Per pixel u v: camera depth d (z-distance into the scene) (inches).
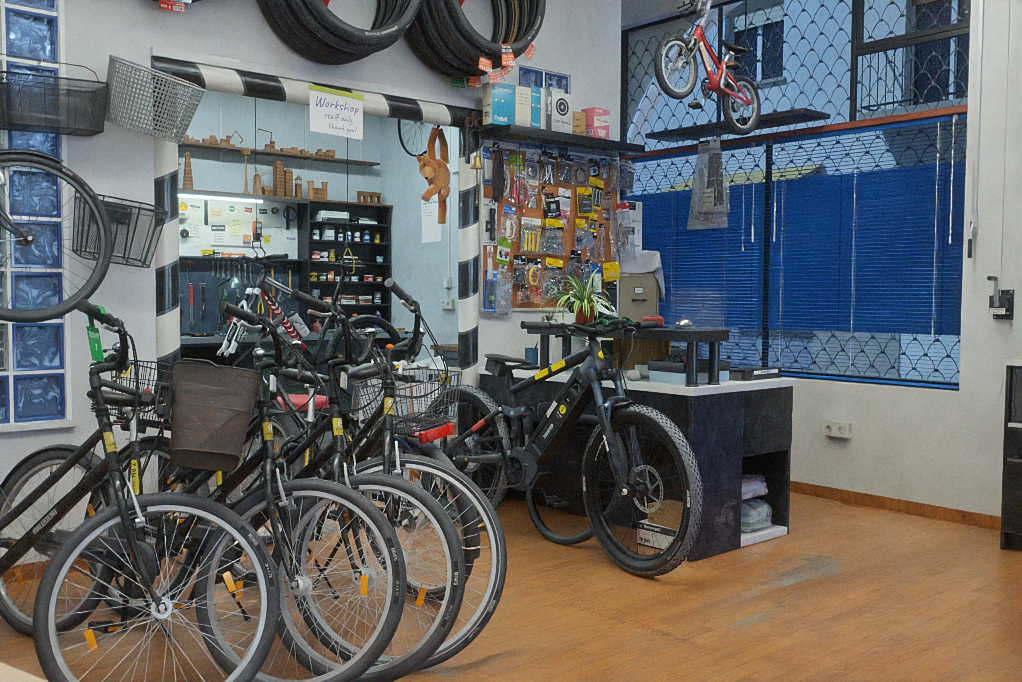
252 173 324.90
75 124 155.38
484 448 210.66
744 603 144.47
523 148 218.38
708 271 248.56
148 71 150.80
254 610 140.00
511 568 162.24
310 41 174.79
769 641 128.63
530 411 180.02
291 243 335.02
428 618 136.98
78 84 156.03
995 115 189.23
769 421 180.27
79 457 107.80
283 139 331.81
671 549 151.02
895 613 140.30
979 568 163.85
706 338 166.79
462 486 125.21
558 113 214.40
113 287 161.07
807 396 223.19
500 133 205.58
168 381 166.47
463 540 135.48
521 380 199.01
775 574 159.63
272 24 175.40
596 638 129.38
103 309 101.98
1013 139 186.80
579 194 228.79
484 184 211.27
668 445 151.49
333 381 125.01
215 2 170.41
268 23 177.17
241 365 313.66
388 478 118.83
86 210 157.70
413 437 139.81
